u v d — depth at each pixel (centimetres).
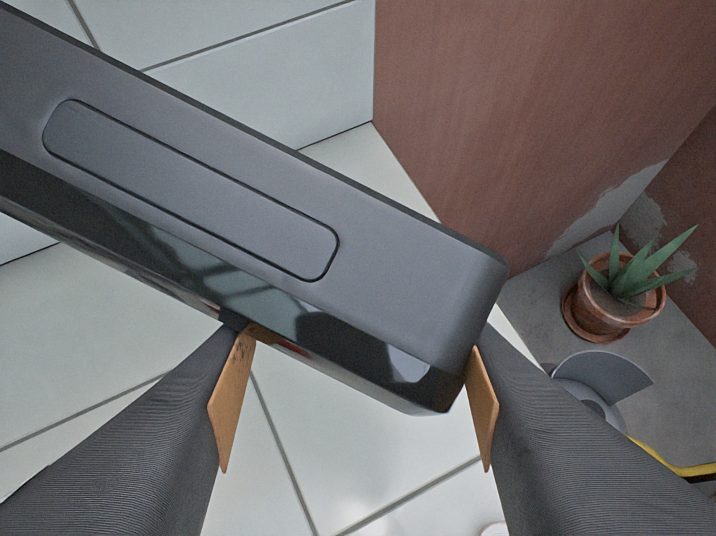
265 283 10.8
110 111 11.0
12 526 7.3
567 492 7.7
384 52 49.2
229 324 11.3
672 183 115.9
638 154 103.0
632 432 115.9
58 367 43.6
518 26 55.0
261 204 10.9
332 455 39.7
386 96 54.4
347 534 37.2
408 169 68.2
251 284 10.8
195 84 41.8
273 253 10.9
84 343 44.6
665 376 121.6
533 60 61.2
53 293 47.0
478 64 57.1
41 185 10.8
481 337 11.8
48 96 11.0
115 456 8.5
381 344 10.8
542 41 59.0
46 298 46.8
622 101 80.6
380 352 10.8
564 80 67.9
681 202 115.8
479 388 10.9
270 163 11.0
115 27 35.2
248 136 11.0
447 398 11.2
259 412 41.4
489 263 11.1
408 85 54.6
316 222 10.9
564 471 8.0
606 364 77.0
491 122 68.1
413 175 70.0
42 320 45.7
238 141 11.0
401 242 11.0
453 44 52.6
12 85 11.0
